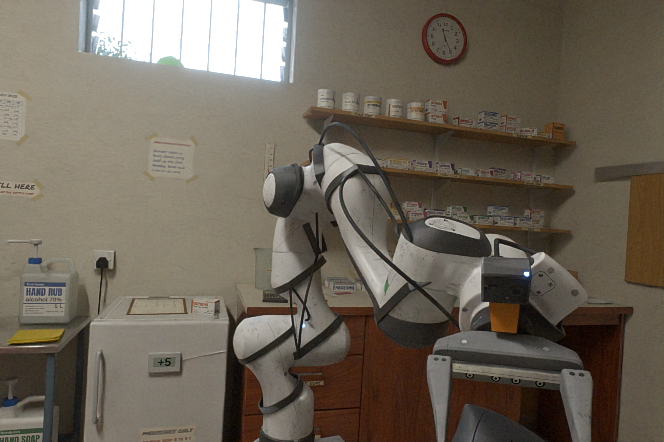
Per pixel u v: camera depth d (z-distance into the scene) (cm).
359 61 238.2
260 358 90.2
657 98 215.0
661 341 206.7
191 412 162.9
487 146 262.2
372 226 71.7
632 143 226.3
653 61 218.0
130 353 156.5
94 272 203.8
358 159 73.9
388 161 225.7
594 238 245.0
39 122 196.2
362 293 211.9
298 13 228.2
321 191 78.0
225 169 219.5
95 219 203.4
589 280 246.6
